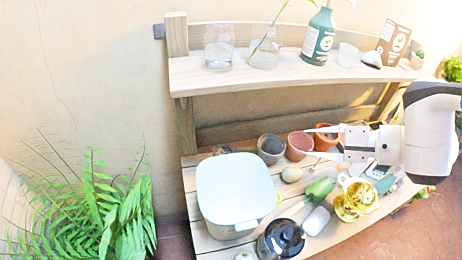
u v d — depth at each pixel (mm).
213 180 438
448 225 1202
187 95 367
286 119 773
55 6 310
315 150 764
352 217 555
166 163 838
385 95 872
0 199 462
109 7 370
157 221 1277
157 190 978
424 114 218
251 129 760
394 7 531
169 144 759
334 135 734
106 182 826
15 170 597
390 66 555
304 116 791
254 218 382
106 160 726
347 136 411
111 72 490
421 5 530
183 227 1321
